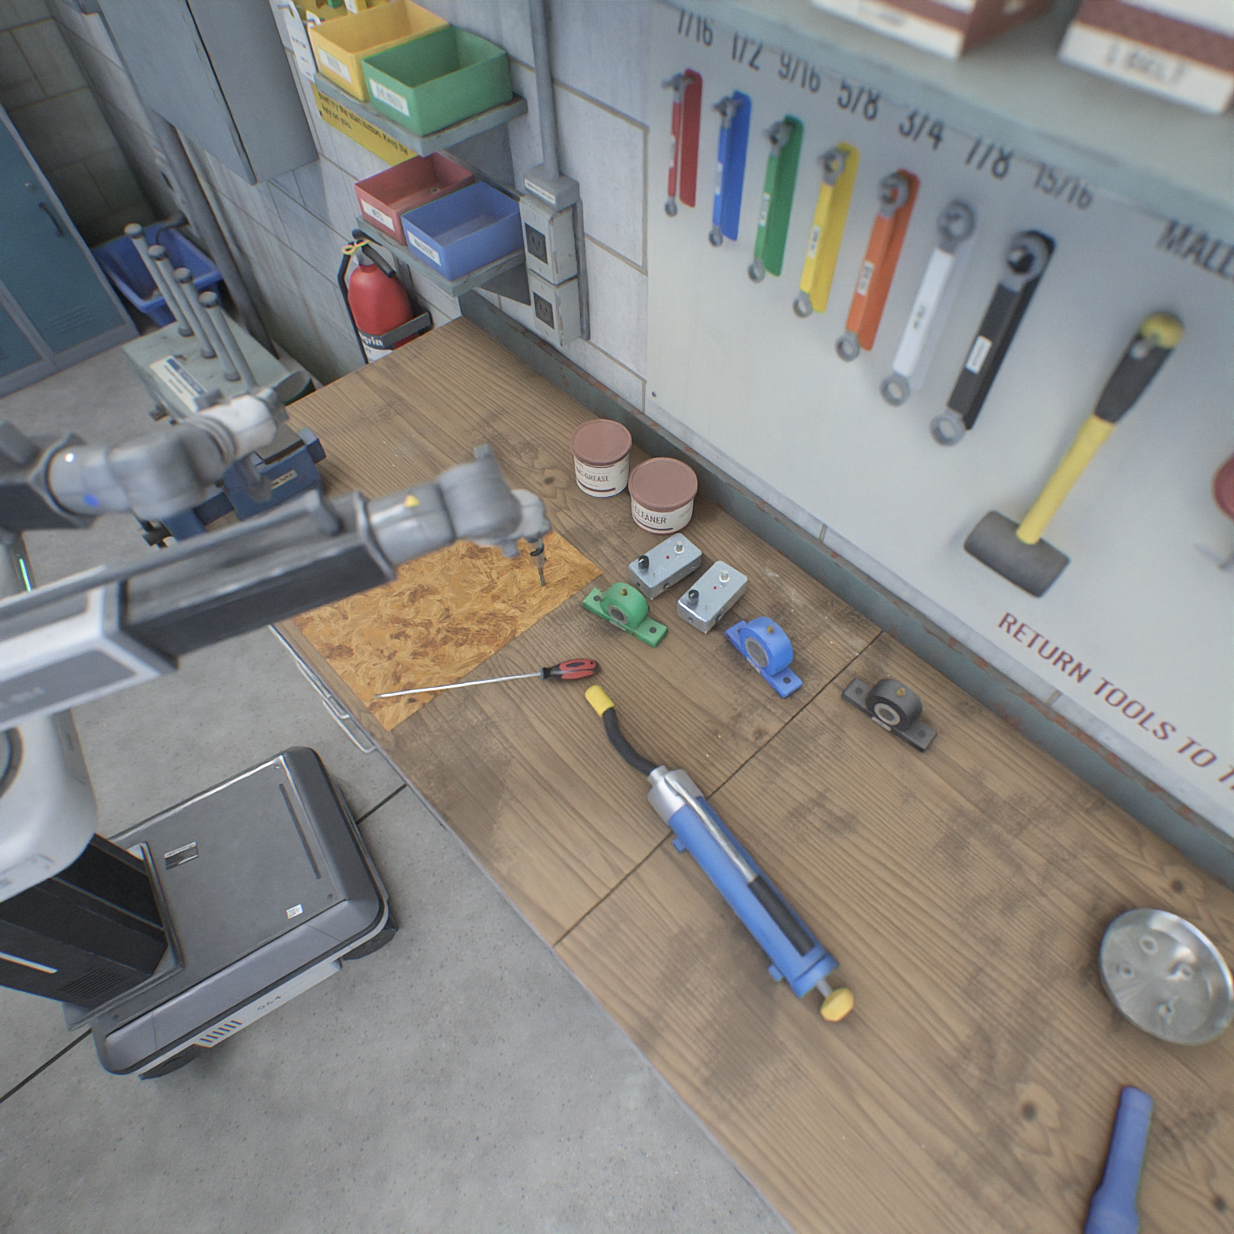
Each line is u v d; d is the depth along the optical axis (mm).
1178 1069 933
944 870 1057
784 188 920
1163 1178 875
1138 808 1080
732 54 868
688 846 1031
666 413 1387
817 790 1116
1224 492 709
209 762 2067
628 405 1440
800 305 1005
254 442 859
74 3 1865
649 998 968
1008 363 844
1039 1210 858
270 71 1622
